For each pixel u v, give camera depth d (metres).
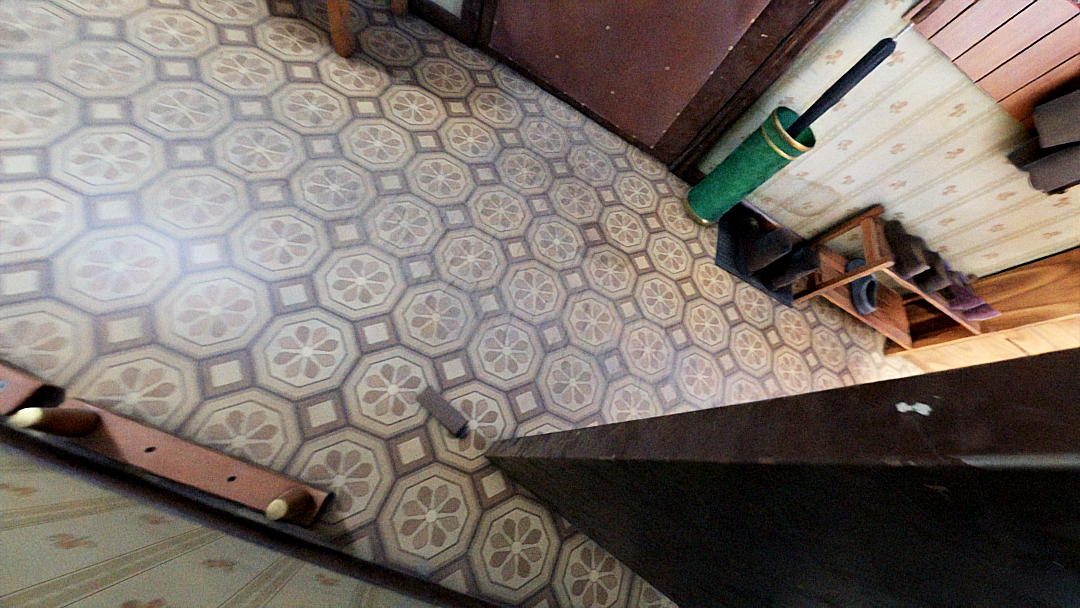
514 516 0.797
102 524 0.436
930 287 1.203
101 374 0.631
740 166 1.196
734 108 1.211
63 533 0.382
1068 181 0.897
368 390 0.785
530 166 1.215
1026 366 0.109
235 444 0.667
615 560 0.839
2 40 0.766
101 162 0.755
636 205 1.337
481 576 0.732
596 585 0.804
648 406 1.030
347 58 1.102
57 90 0.772
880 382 0.147
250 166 0.872
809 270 1.273
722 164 1.268
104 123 0.785
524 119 1.292
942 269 1.231
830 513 0.168
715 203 1.329
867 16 0.921
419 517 0.731
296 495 0.604
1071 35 0.811
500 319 0.964
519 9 1.173
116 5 0.896
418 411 0.806
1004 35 0.852
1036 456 0.094
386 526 0.706
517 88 1.342
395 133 1.066
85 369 0.625
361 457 0.734
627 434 0.304
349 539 0.677
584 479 0.408
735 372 1.203
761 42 1.045
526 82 1.375
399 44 1.209
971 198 1.194
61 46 0.809
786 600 0.314
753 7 0.975
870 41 0.960
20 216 0.668
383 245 0.922
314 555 0.604
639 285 1.192
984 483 0.107
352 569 0.614
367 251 0.901
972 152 1.086
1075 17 0.786
